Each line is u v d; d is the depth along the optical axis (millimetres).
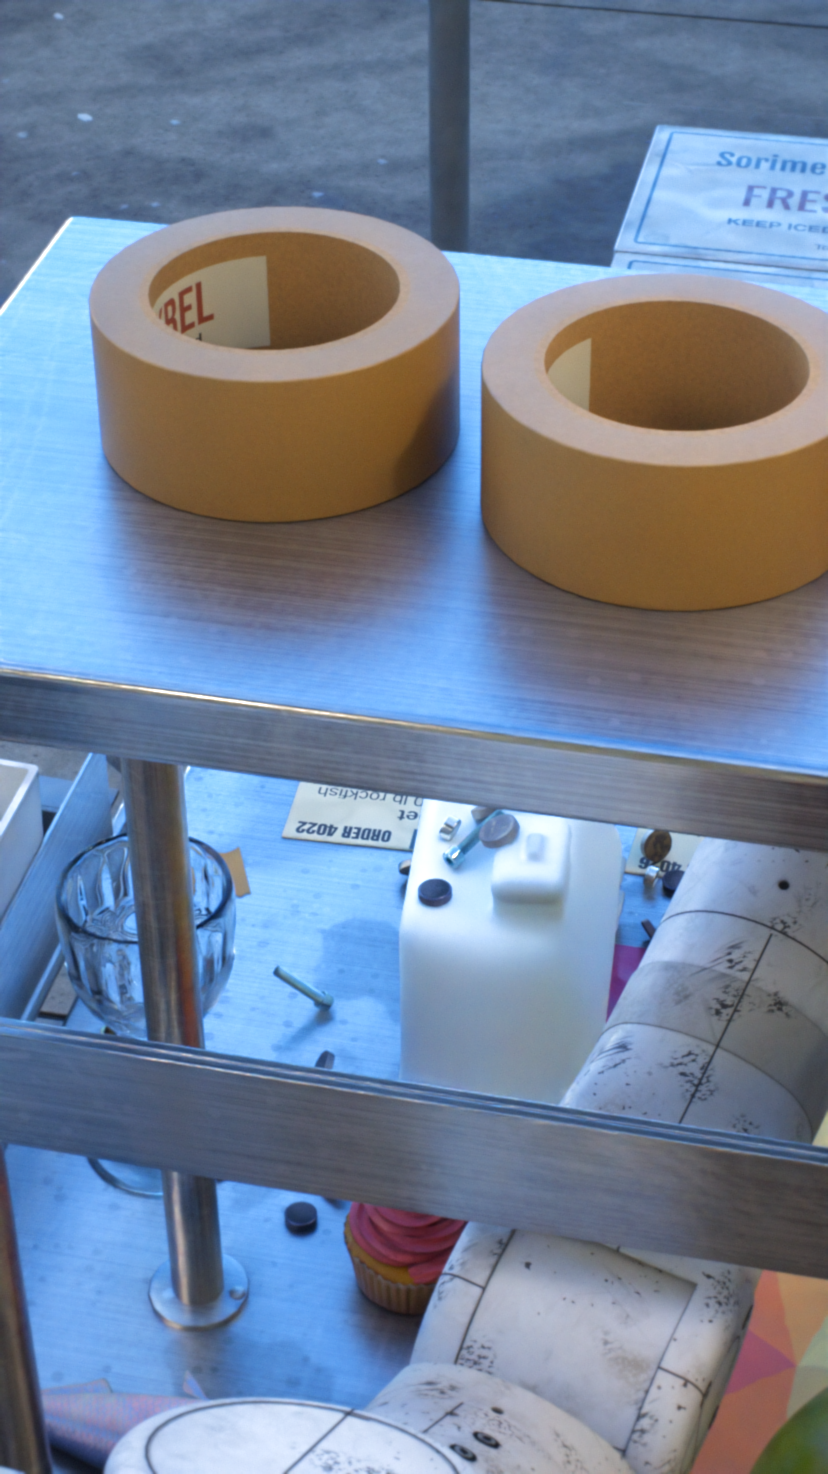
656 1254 852
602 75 4519
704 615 744
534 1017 1224
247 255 834
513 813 1292
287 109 4422
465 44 2613
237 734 724
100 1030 1355
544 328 779
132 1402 1170
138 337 777
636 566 739
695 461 718
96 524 786
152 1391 1204
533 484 743
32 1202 1297
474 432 825
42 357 866
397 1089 809
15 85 4518
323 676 723
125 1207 1293
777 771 690
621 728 703
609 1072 896
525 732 703
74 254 925
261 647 735
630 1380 832
